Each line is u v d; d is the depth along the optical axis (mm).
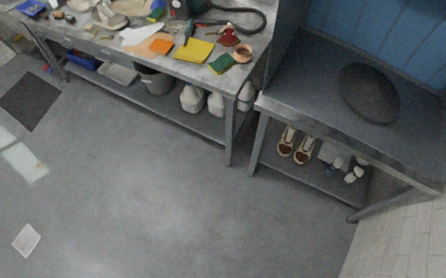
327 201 1682
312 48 1126
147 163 1829
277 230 1599
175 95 1868
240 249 1544
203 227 1615
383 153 869
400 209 1096
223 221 1634
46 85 2237
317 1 1020
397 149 872
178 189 1738
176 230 1603
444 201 796
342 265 1455
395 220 1096
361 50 1103
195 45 1118
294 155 1602
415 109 969
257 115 2017
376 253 1120
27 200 1650
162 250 1536
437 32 813
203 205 1685
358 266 1237
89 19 1309
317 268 1460
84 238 1542
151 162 1833
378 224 1272
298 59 1087
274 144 1674
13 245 1473
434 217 811
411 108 971
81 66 2043
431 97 1007
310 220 1623
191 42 1128
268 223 1623
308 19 1135
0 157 1836
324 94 994
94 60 1944
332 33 1126
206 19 1185
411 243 874
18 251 1454
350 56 1112
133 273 1449
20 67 2423
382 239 1135
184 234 1591
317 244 1541
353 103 944
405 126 924
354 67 1042
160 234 1587
